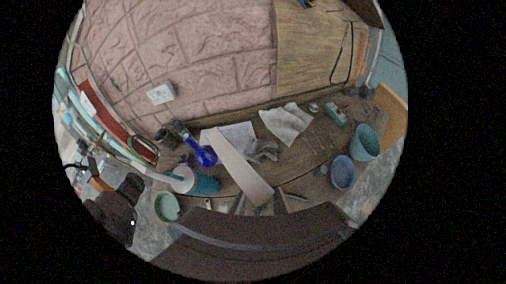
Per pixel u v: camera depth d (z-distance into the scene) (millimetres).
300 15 203
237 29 285
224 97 475
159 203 194
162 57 301
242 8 235
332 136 292
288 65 344
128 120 497
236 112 497
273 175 277
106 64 209
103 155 1142
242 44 321
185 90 422
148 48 262
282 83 399
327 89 475
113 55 208
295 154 312
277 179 260
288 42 280
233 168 92
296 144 344
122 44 203
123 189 55
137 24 181
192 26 258
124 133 387
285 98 495
